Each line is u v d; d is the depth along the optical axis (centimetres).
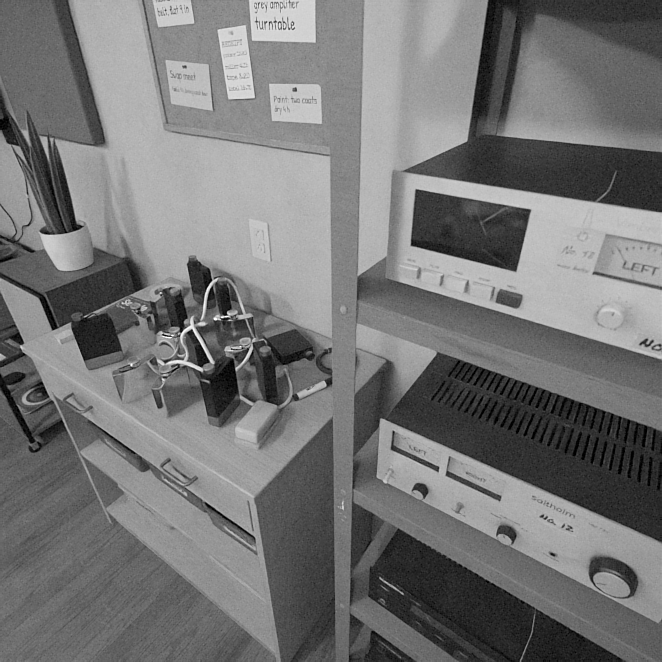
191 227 145.7
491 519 65.8
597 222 41.6
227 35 103.3
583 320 46.3
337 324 59.8
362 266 113.2
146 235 162.8
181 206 143.7
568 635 80.9
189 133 124.2
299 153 108.5
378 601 95.5
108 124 145.8
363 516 150.1
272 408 99.3
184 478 105.2
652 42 65.2
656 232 39.3
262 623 134.1
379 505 73.9
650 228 39.4
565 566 62.0
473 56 78.6
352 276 54.6
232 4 99.3
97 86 140.2
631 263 42.7
